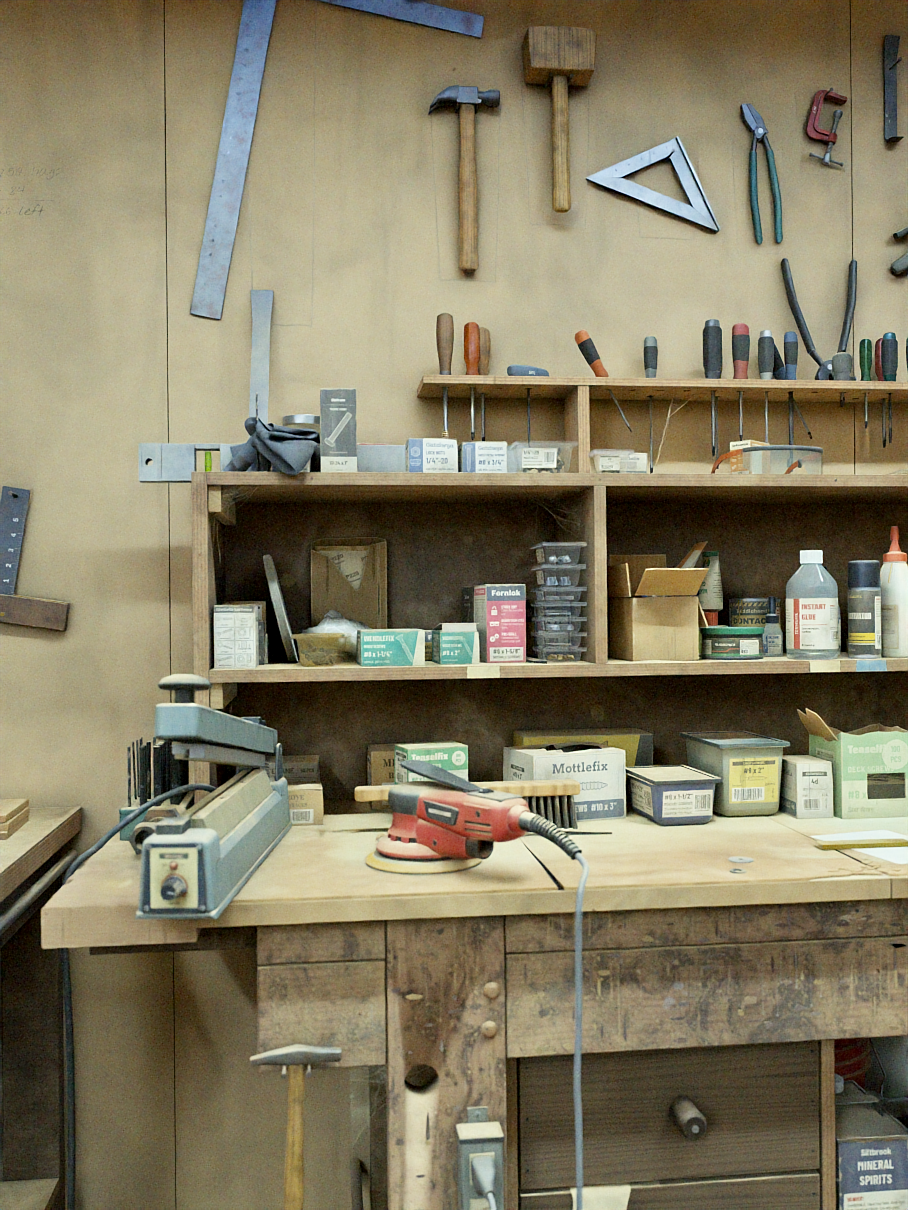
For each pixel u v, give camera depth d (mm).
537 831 1253
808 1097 1398
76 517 1856
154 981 1870
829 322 2008
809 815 1683
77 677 1856
